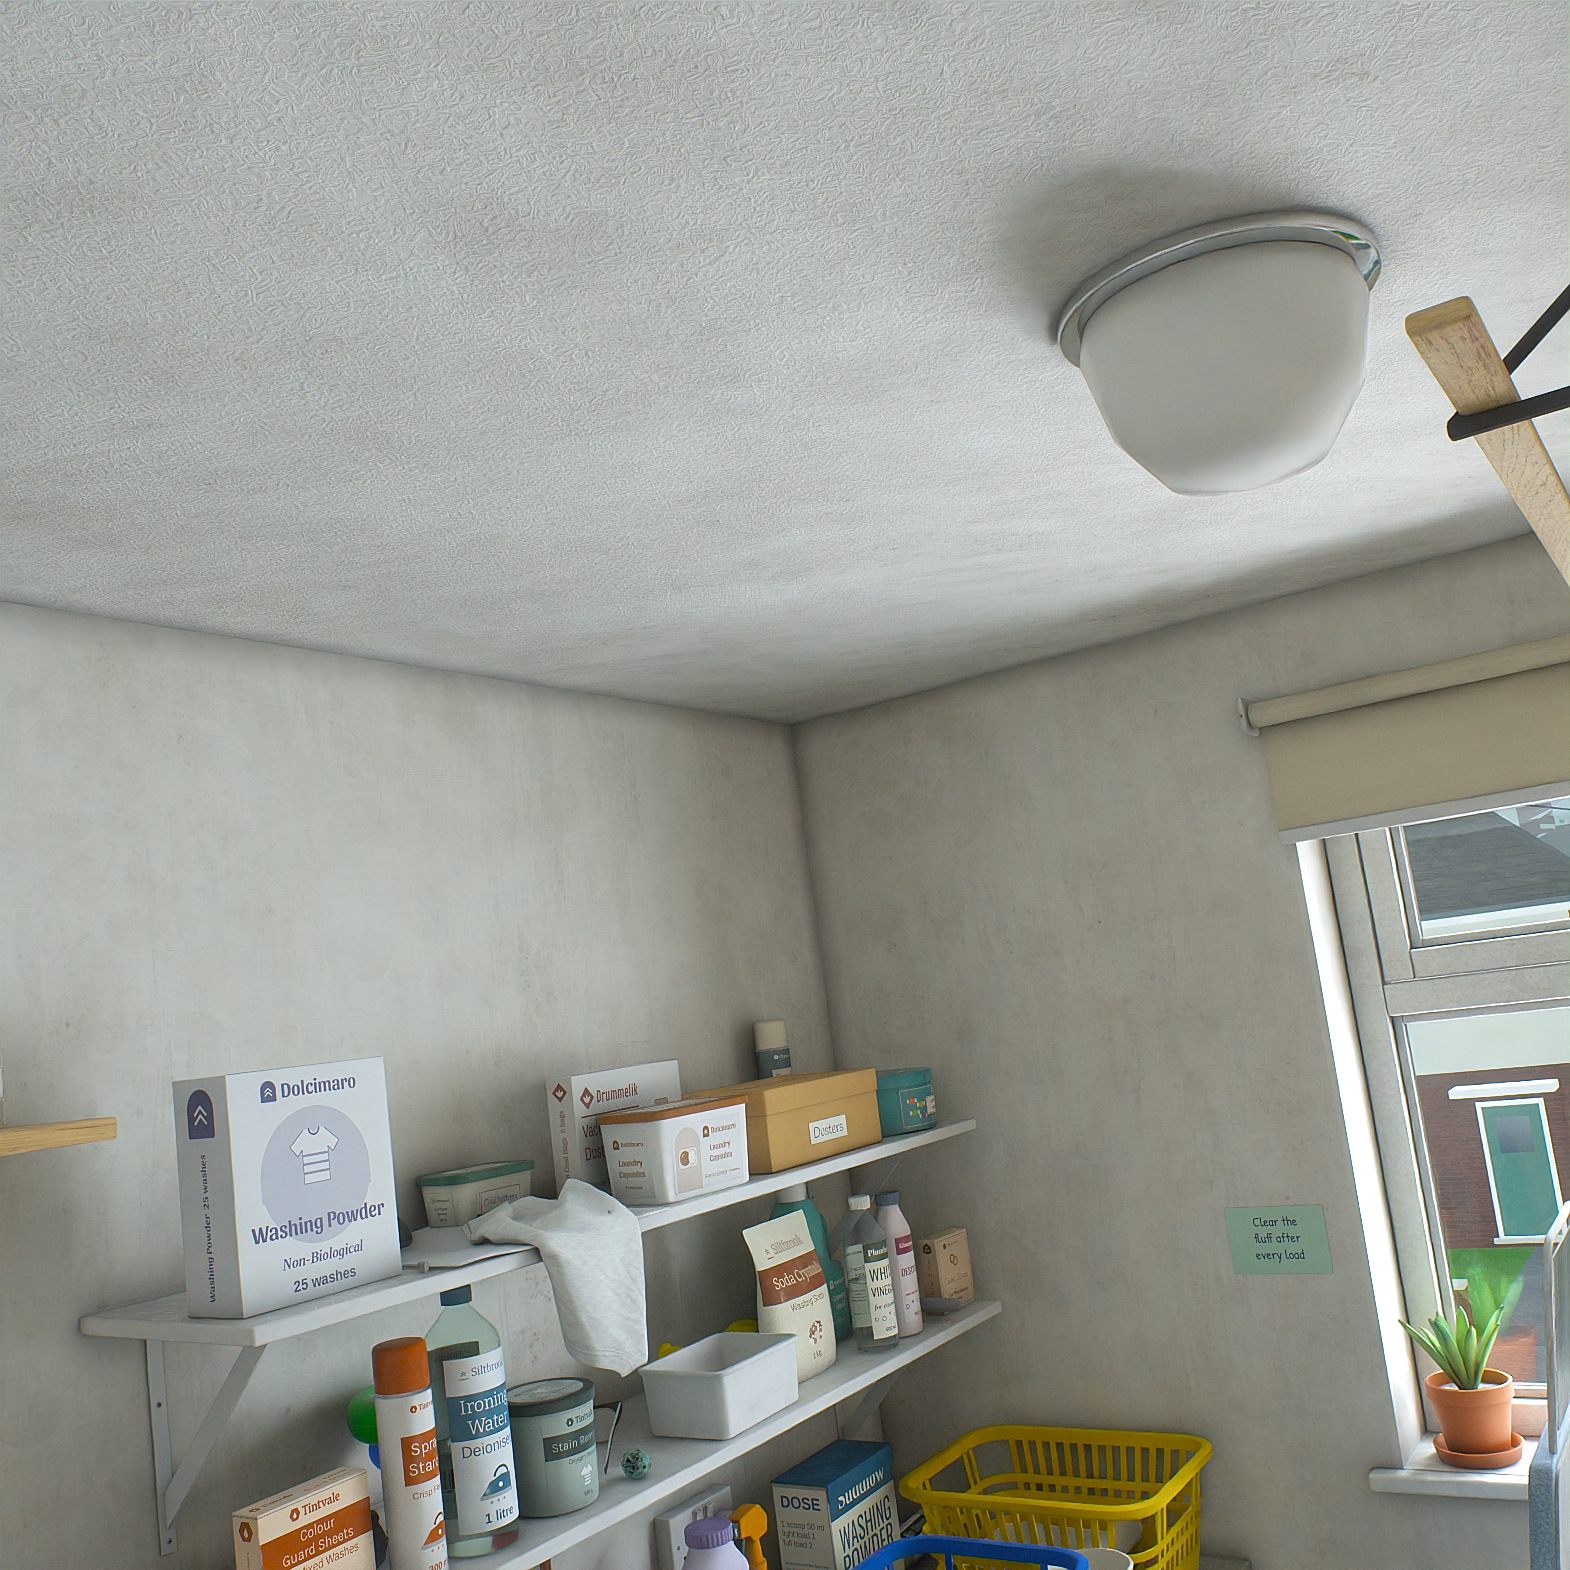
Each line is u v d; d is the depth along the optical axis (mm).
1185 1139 2233
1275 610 2200
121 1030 1518
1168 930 2270
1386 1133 2209
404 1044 1825
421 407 1178
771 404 1261
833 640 2116
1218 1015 2215
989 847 2461
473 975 1944
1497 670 1958
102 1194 1465
